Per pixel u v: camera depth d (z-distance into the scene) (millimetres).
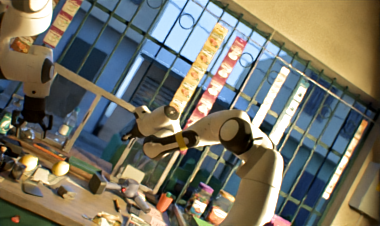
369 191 1934
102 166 1801
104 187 1413
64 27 1527
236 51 1718
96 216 1158
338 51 1941
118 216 1253
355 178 2022
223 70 1708
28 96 1171
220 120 1075
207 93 1699
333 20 1922
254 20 1876
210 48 1690
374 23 1984
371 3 1972
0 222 1030
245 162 900
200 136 1115
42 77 1079
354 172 2055
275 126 1966
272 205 869
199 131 1114
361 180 2012
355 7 1949
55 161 1491
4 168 1122
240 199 874
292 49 1978
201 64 1683
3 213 1031
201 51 1679
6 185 1049
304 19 1880
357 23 1959
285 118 1805
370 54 1991
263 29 1928
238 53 1722
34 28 915
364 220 2053
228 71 1716
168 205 1707
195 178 4469
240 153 931
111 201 1437
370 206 1942
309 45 1897
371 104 2137
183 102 1674
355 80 1979
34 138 1522
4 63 1031
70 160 1576
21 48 1491
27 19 884
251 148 935
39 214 1049
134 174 1618
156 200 1816
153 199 1779
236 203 878
